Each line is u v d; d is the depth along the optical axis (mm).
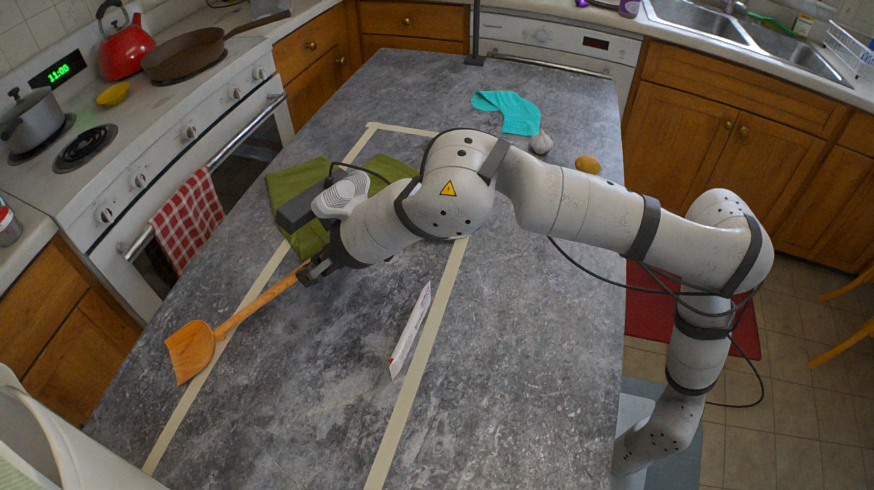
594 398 529
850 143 1056
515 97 1039
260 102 1100
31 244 559
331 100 1063
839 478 938
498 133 938
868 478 910
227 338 601
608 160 872
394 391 548
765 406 1169
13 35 756
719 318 470
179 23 1297
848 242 1321
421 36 1460
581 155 819
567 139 923
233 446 488
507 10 1276
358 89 1098
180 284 671
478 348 589
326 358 582
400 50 1271
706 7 1361
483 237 729
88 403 761
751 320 1410
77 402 728
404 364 575
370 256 494
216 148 984
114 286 754
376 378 561
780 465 1018
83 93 960
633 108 1374
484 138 394
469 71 1155
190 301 647
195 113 892
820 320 1375
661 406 649
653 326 1432
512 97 1037
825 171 1177
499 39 1362
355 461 483
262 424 512
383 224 447
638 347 1384
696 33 1102
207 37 1021
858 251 1322
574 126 960
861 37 1153
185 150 908
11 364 556
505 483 460
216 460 473
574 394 535
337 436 505
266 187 835
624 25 1142
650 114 1369
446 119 980
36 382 615
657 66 1230
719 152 1344
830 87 952
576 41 1267
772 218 1426
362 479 467
